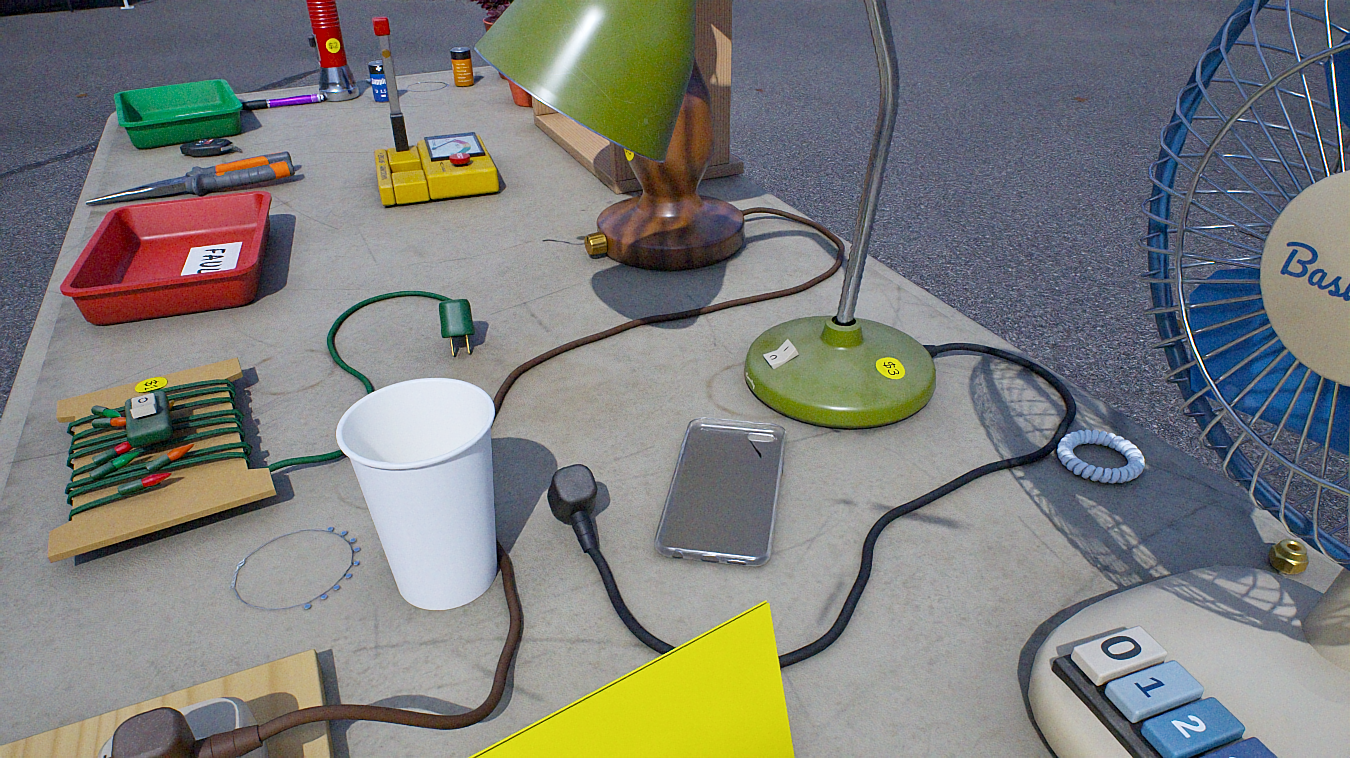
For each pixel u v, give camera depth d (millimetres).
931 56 5062
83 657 465
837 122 3939
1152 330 2281
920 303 800
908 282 838
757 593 499
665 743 364
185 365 724
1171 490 570
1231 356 360
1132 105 4126
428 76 1586
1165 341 354
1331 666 392
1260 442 316
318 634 477
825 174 3346
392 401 487
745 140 3728
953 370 701
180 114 1383
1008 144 3636
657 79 484
